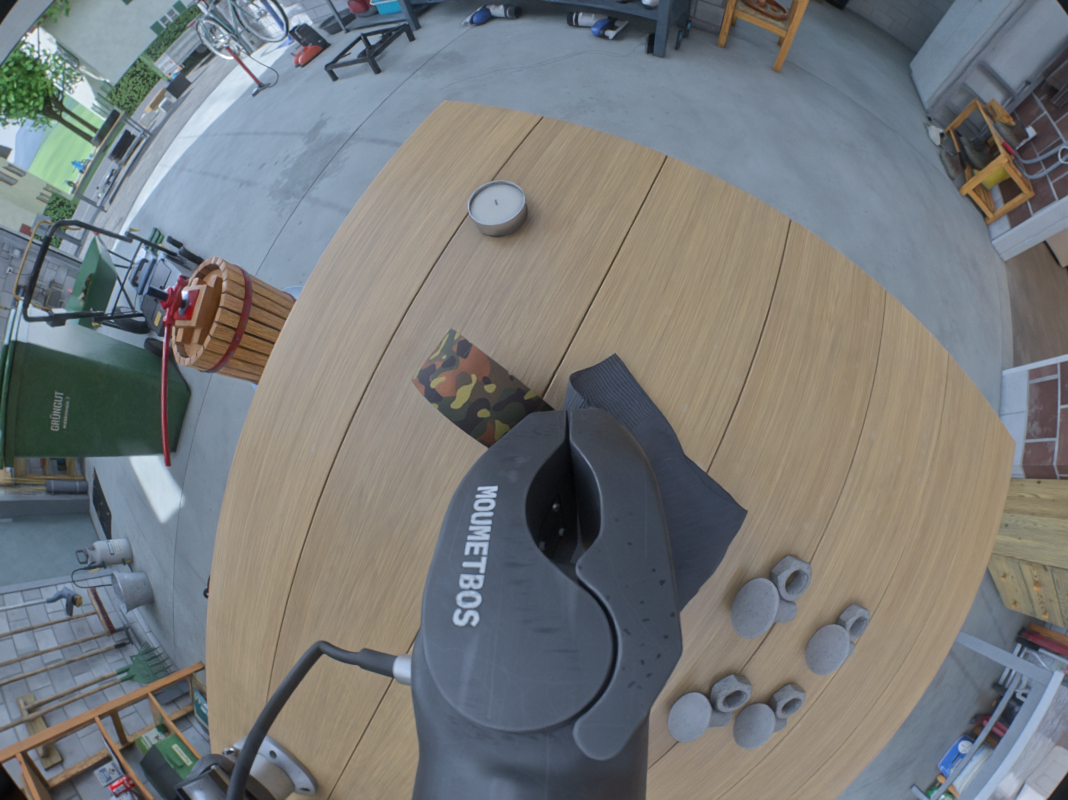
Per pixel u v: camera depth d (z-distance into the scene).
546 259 0.228
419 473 0.219
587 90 1.150
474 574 0.086
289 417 0.236
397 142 1.213
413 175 0.252
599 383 0.200
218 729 0.206
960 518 0.156
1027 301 0.707
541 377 0.219
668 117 1.093
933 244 0.886
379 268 0.242
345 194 1.203
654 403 0.209
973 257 0.831
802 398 0.198
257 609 0.221
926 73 0.765
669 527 0.193
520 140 0.245
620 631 0.068
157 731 0.500
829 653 0.146
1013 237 0.614
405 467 0.221
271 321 0.804
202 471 1.135
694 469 0.199
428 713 0.063
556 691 0.058
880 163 0.965
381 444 0.225
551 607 0.076
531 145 0.243
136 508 1.204
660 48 1.096
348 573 0.216
